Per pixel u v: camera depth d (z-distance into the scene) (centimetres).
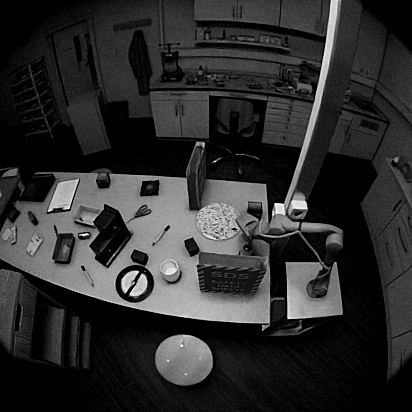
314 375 128.6
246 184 151.2
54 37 236.2
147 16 221.5
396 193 161.2
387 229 172.5
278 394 121.5
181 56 271.8
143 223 130.6
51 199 142.3
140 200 142.0
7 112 332.5
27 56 240.0
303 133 279.1
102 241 108.5
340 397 108.7
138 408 111.8
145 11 214.8
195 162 118.8
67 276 105.6
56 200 141.5
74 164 293.6
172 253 118.4
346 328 152.4
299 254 204.8
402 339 107.9
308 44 231.8
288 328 146.4
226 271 83.7
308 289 104.9
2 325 62.7
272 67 270.6
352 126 254.3
